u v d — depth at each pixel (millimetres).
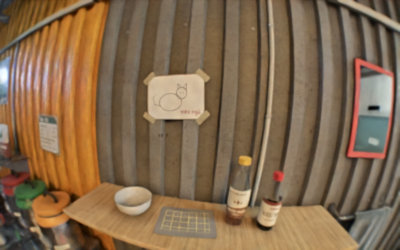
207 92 513
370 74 366
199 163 552
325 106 435
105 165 593
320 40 407
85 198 451
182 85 498
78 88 589
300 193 510
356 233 376
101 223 355
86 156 605
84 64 544
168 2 460
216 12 464
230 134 500
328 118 439
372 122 391
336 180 461
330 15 390
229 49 460
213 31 478
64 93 607
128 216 412
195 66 485
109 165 595
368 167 441
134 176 588
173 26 494
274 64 465
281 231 371
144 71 533
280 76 468
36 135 663
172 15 477
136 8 479
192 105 503
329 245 276
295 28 412
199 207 506
